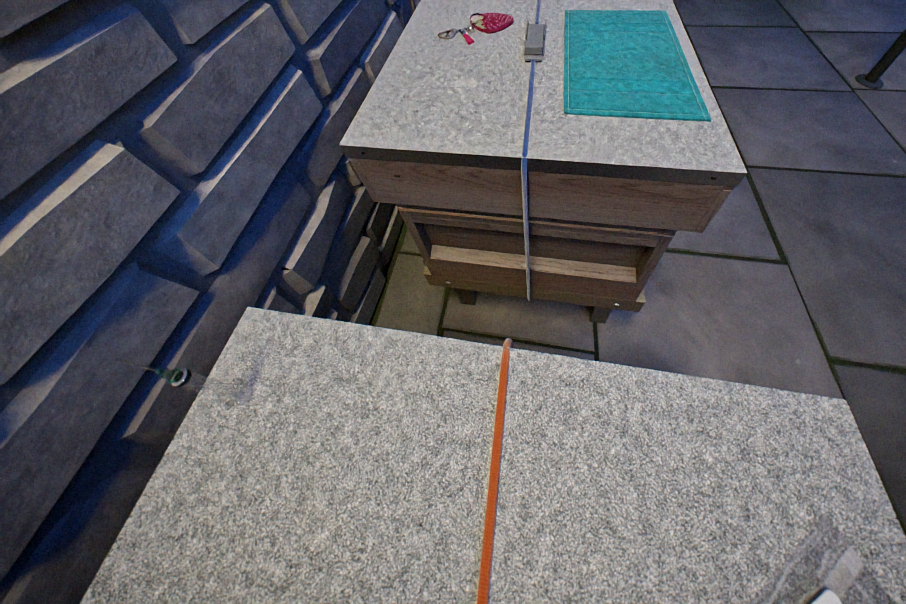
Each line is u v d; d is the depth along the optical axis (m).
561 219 0.540
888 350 0.950
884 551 0.215
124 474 0.465
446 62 0.600
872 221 1.195
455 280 0.849
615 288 0.741
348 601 0.218
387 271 1.238
